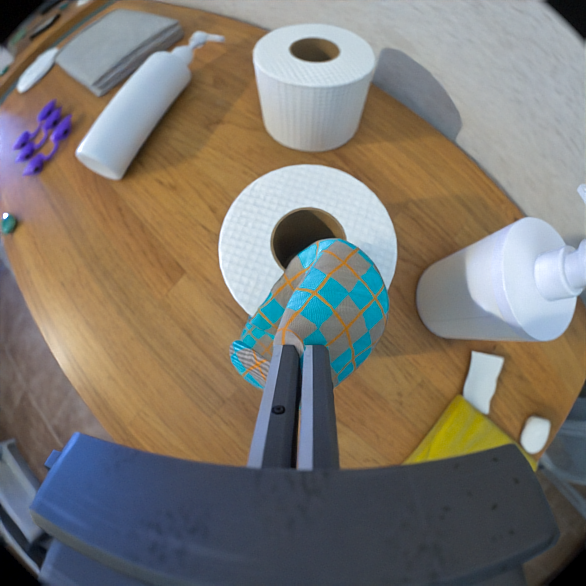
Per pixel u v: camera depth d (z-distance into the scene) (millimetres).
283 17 277
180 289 259
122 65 273
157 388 247
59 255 266
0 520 637
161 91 240
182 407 245
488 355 236
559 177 194
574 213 204
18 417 1063
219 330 254
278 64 182
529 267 124
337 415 243
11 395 1079
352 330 120
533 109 165
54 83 313
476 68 180
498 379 243
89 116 292
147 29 268
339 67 181
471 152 279
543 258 116
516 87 162
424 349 249
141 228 267
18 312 1140
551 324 121
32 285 262
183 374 249
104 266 263
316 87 181
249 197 167
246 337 250
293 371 88
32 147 277
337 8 218
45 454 1039
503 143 229
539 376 242
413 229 263
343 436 241
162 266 262
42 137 293
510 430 235
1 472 804
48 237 269
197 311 256
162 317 256
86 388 247
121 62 269
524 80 149
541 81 134
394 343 250
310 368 88
